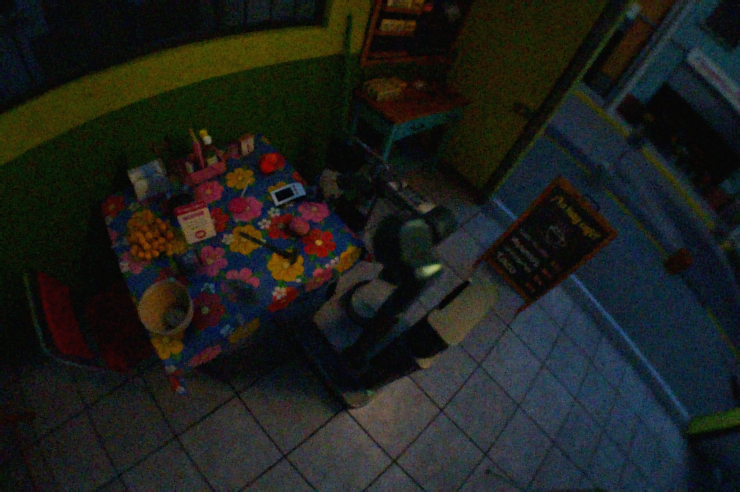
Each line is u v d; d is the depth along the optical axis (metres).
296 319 1.619
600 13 1.193
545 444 1.538
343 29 1.238
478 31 1.808
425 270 0.436
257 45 1.018
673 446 1.690
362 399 1.248
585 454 1.540
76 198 0.850
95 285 1.194
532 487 1.363
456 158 2.586
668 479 1.497
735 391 2.326
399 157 2.310
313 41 1.189
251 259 0.950
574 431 1.625
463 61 2.032
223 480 1.058
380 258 0.477
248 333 0.911
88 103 0.672
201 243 0.926
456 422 1.516
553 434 1.587
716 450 1.545
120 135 0.854
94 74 0.640
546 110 1.741
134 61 0.719
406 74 1.856
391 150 2.279
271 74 1.184
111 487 0.833
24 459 0.605
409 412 1.492
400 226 0.442
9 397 0.792
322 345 1.339
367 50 1.415
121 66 0.690
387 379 0.964
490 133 2.216
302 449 1.252
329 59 1.341
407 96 1.749
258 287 0.905
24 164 0.588
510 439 1.519
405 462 1.333
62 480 0.732
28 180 0.631
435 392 1.590
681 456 1.642
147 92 0.826
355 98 1.693
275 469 1.161
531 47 1.622
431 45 1.726
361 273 1.897
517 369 1.798
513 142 2.112
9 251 0.680
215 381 1.308
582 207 1.534
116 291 0.984
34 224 0.736
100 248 1.097
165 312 0.765
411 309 1.850
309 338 1.340
